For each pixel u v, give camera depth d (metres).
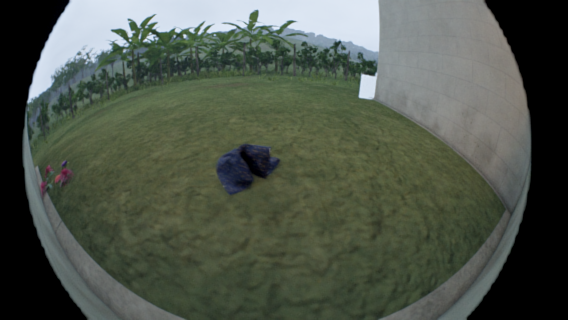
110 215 0.329
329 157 0.720
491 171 0.403
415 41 1.148
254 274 0.285
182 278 0.245
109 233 0.272
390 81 1.849
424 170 0.613
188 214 0.415
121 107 2.053
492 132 0.399
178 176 0.565
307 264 0.309
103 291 0.104
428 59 1.036
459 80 0.694
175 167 0.615
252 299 0.232
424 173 0.592
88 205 0.318
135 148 0.744
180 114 1.301
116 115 1.547
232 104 1.545
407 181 0.552
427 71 1.102
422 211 0.400
